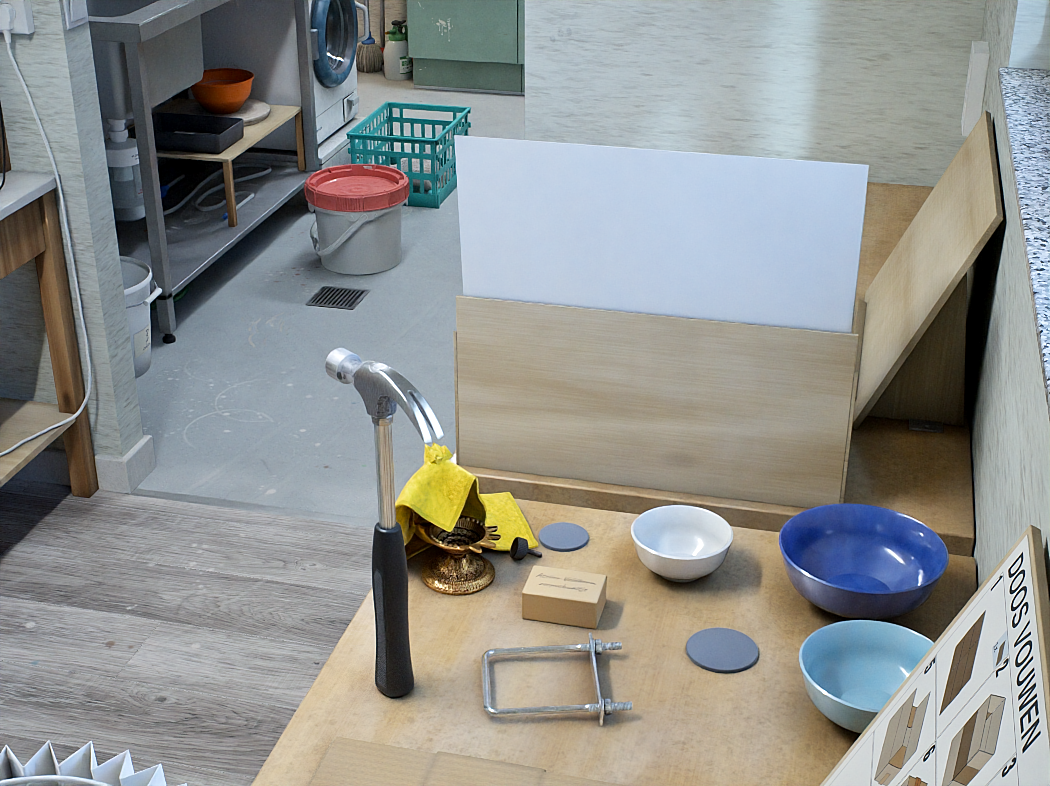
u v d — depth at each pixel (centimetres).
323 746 127.5
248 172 504.5
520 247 157.5
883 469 171.1
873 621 134.7
